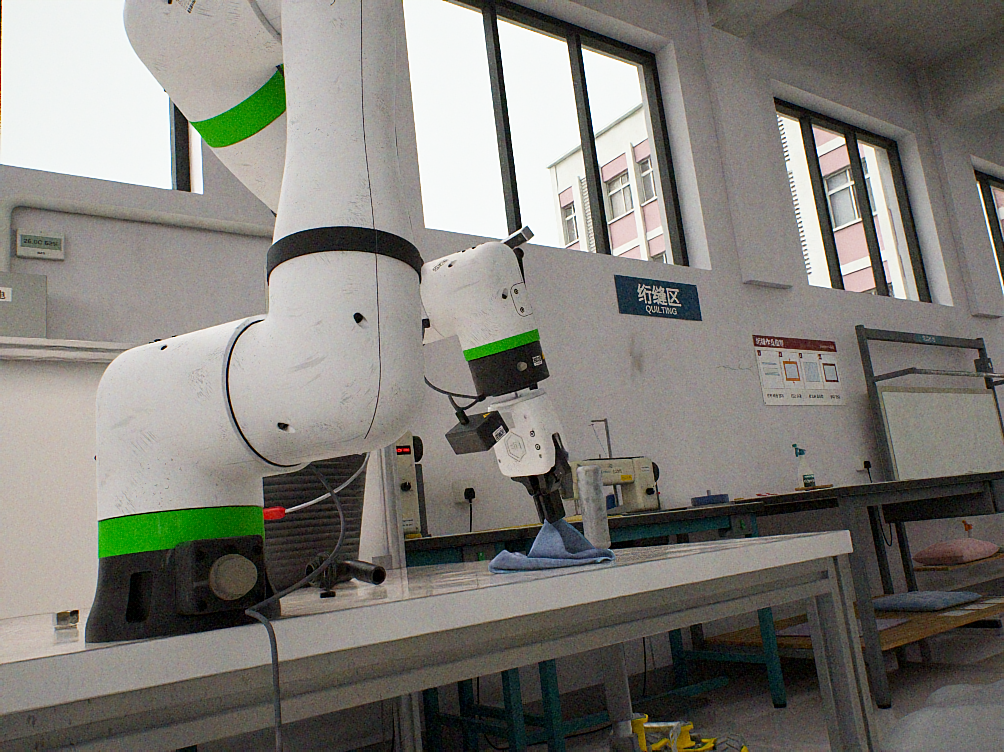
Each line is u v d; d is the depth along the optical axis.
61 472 1.755
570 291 3.837
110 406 0.687
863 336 5.011
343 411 0.616
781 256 4.814
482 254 1.052
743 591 1.062
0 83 2.729
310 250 0.636
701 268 4.554
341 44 0.703
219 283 2.861
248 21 0.774
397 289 0.652
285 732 2.651
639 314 4.072
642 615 0.943
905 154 6.420
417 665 0.756
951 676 3.358
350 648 0.700
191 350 0.670
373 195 0.667
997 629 4.307
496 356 1.050
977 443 5.544
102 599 0.659
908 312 5.673
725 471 4.187
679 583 0.963
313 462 1.416
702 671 3.647
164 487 0.664
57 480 1.747
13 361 1.746
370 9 0.725
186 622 0.638
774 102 5.548
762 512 4.137
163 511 0.666
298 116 0.697
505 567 1.056
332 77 0.695
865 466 4.843
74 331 2.555
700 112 4.770
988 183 7.358
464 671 0.772
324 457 0.666
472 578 1.018
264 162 0.899
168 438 0.665
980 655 3.703
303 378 0.616
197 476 0.675
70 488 1.759
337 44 0.703
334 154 0.671
